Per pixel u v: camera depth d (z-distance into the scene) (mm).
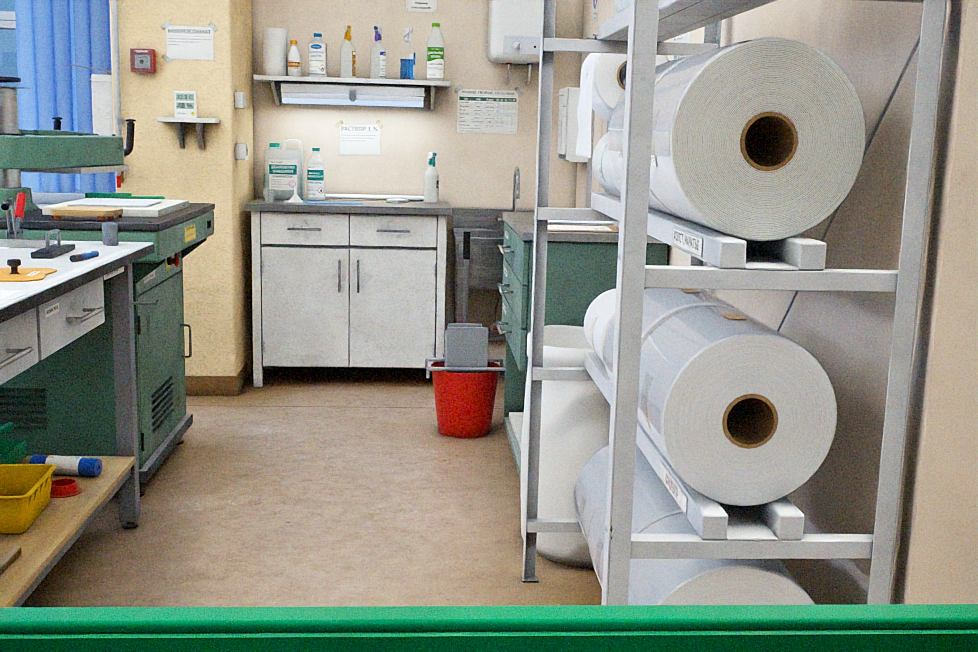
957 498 1667
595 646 228
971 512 1673
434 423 4494
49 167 3648
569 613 233
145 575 2913
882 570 1691
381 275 4972
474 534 3274
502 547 3178
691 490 1770
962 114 1562
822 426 1702
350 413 4615
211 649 222
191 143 4651
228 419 4469
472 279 4984
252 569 2972
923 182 1586
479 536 3259
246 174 5050
